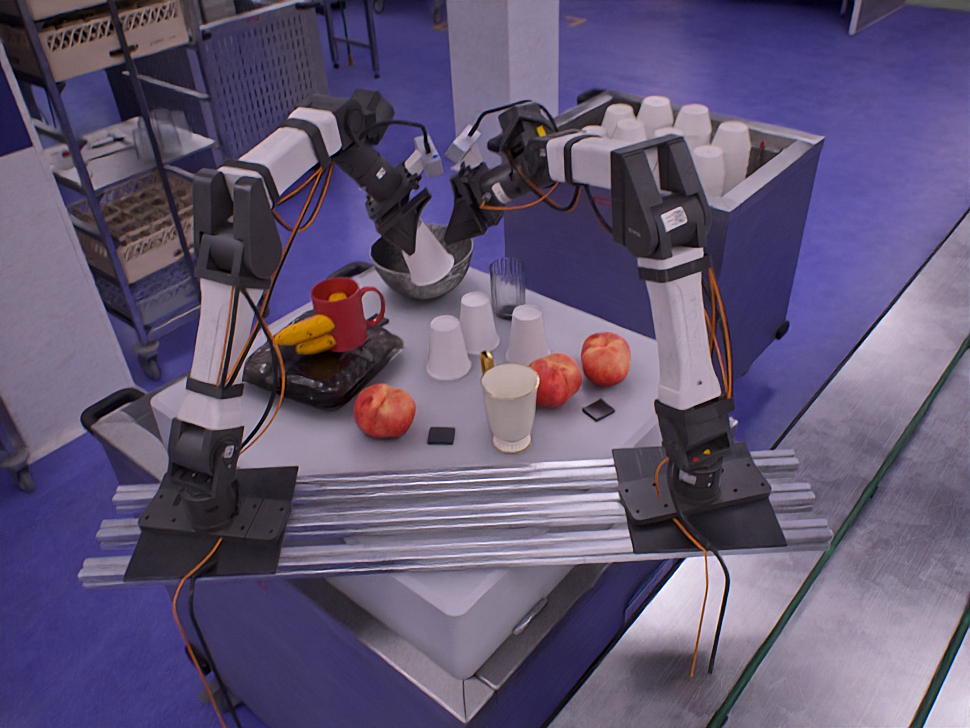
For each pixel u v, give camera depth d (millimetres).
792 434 1511
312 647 1366
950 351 1686
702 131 2555
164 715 2106
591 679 1139
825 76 5645
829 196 4226
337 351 1381
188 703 2130
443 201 4380
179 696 2147
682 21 6852
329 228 4193
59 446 2950
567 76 5885
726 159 2518
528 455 1264
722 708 1080
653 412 1330
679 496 1107
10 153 2496
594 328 1525
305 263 3920
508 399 1183
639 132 2544
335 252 3992
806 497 1129
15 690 2182
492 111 1229
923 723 1054
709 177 2427
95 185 2791
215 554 1088
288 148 1063
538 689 1245
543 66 4331
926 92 5322
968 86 5373
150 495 1188
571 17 7100
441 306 1607
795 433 1513
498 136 2713
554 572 1218
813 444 1488
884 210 4080
